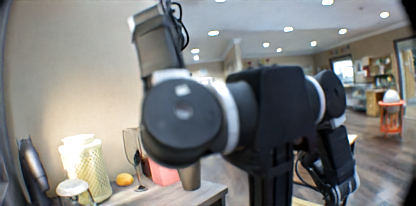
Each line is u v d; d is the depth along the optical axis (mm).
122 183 702
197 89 264
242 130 267
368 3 2337
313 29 4517
